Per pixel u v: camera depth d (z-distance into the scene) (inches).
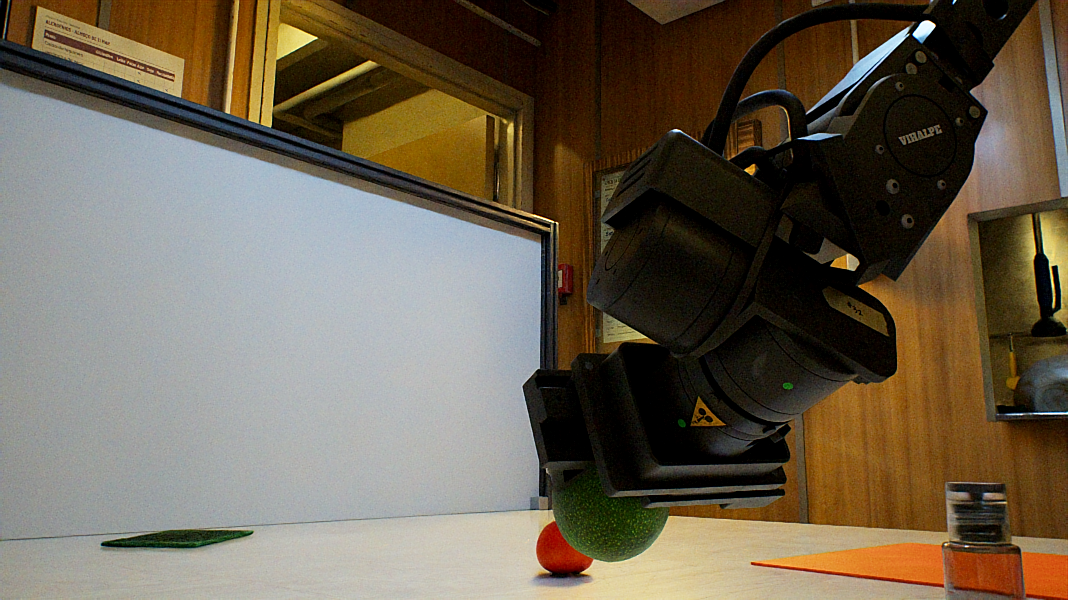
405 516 61.80
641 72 99.15
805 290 13.33
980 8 15.90
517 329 73.52
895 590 28.71
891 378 74.95
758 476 16.23
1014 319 171.01
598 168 98.62
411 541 43.78
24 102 45.63
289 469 55.06
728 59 91.43
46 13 65.48
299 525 53.16
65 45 66.26
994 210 71.79
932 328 73.30
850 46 82.33
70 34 66.65
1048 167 69.23
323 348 58.18
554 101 107.90
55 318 45.49
